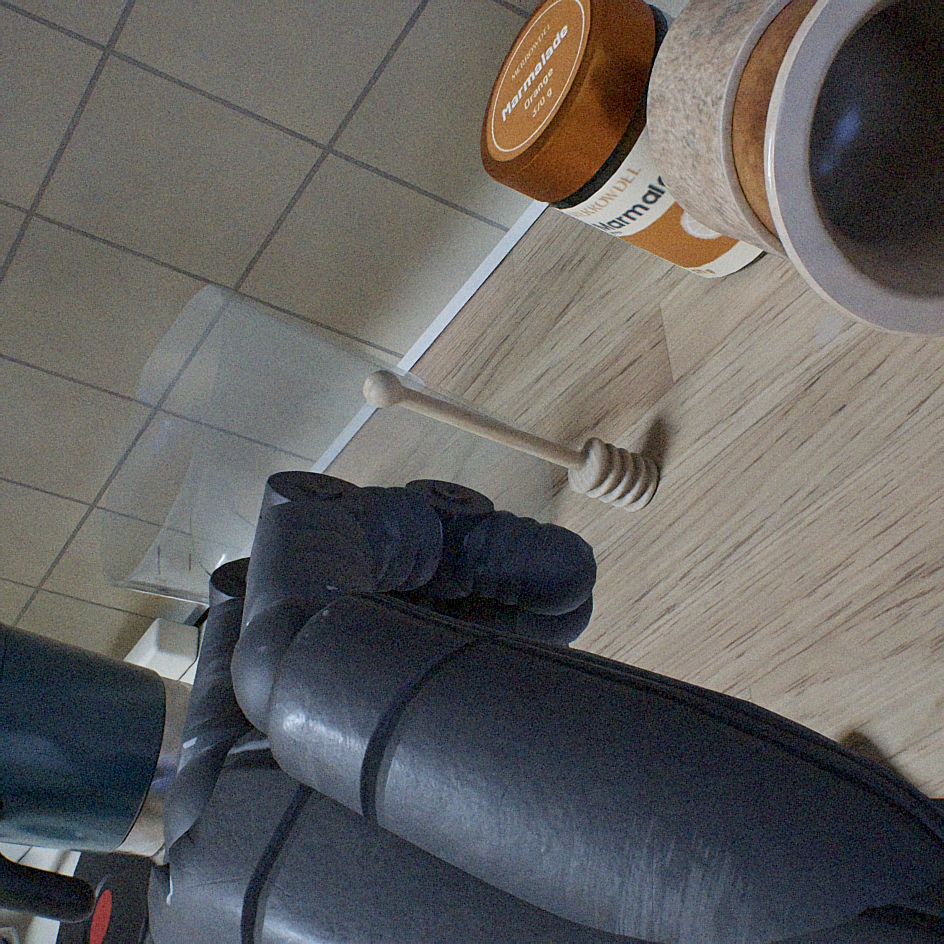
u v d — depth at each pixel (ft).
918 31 1.224
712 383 1.515
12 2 1.745
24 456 2.463
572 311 1.859
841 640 1.214
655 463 1.564
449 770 0.322
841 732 1.179
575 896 0.307
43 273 2.114
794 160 1.016
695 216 1.330
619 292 1.762
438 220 2.059
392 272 2.140
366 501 0.467
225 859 0.356
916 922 0.276
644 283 1.714
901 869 0.285
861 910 0.281
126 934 2.559
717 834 0.295
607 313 1.772
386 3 1.765
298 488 0.463
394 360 2.299
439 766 0.323
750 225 1.178
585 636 1.577
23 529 2.638
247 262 2.112
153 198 2.005
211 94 1.866
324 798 0.349
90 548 2.696
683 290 1.629
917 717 1.111
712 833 0.295
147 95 1.863
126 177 1.973
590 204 1.438
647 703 0.320
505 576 0.489
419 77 1.856
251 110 1.889
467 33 1.805
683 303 1.619
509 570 0.488
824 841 0.289
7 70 1.824
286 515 0.438
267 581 0.388
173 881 0.369
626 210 1.440
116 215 2.028
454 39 1.811
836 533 1.264
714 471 1.460
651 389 1.621
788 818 0.294
